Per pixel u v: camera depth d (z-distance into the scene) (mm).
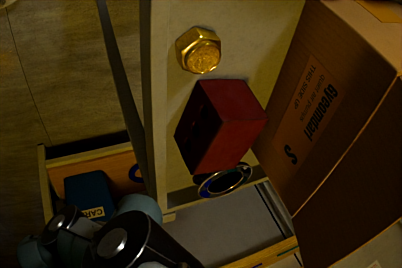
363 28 217
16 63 1006
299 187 308
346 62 225
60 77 1154
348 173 231
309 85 271
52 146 1397
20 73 1044
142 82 253
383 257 1549
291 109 302
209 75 273
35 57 1034
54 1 925
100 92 1306
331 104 249
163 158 289
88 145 1507
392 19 254
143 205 89
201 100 264
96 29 1086
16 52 976
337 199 242
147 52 208
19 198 1562
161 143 271
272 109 334
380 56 193
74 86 1219
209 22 232
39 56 1041
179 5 210
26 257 55
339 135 245
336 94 241
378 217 185
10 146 1263
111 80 1288
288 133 313
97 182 1362
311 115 275
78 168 1351
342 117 239
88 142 1492
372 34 214
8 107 1116
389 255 1557
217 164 284
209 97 256
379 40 209
